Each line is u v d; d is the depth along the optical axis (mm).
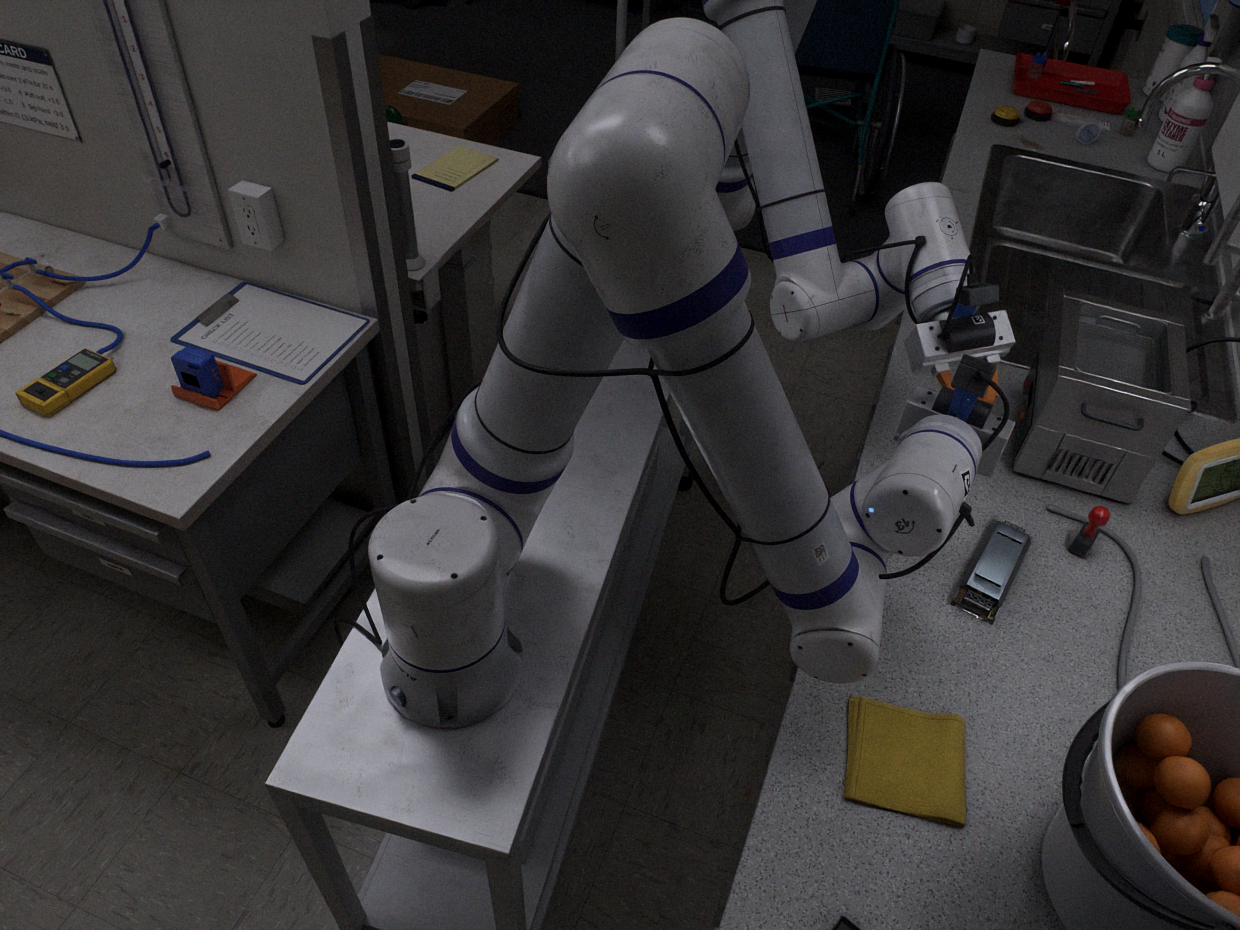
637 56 798
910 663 1197
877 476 1091
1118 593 1297
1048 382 1374
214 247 1925
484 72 4608
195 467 1566
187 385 1664
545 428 1104
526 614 1385
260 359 1769
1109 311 1442
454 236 2155
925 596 1276
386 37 4868
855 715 1133
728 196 1793
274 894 1804
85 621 2223
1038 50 4759
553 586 1425
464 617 1117
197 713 2069
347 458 2072
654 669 2216
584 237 731
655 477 2363
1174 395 1292
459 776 1199
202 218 1858
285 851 1864
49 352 1759
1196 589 1309
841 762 1094
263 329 1834
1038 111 2394
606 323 978
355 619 2271
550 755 1702
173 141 1746
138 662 2152
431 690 1210
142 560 1675
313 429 1908
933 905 981
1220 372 1673
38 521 1726
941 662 1200
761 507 907
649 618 2320
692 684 2192
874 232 3704
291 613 2273
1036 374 1492
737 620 2330
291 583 2119
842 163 4113
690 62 791
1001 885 999
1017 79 2593
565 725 1778
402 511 1140
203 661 2164
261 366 1754
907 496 1013
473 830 1150
